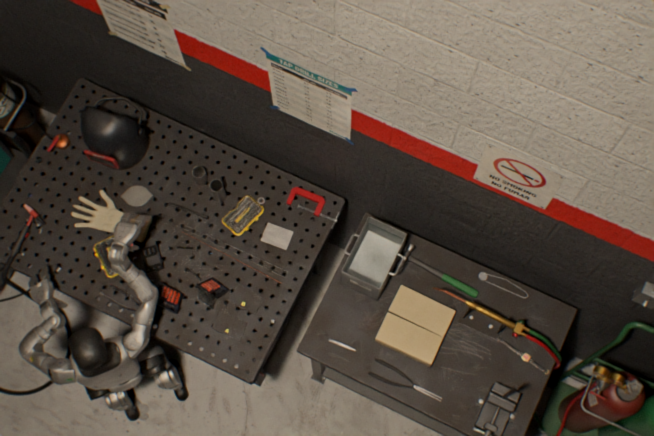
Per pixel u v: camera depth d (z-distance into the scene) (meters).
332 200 3.862
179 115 4.014
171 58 3.458
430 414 3.634
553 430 4.464
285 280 3.766
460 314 3.745
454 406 3.642
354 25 2.606
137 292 3.433
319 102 3.194
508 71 2.454
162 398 4.528
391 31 2.542
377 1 2.438
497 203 3.284
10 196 3.869
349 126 3.261
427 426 4.301
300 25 2.754
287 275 3.772
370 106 3.037
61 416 4.506
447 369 3.683
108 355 3.429
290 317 4.638
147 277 3.771
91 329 3.308
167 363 4.041
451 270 3.797
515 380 3.671
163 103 3.968
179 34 3.227
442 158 3.149
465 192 3.326
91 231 3.826
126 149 3.727
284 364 4.572
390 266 3.596
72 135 3.945
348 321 3.738
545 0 2.113
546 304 3.757
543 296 3.766
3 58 4.453
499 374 3.677
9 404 4.523
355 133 3.298
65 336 4.615
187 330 3.709
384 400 4.334
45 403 4.523
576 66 2.293
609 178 2.740
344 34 2.679
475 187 3.245
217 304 3.738
